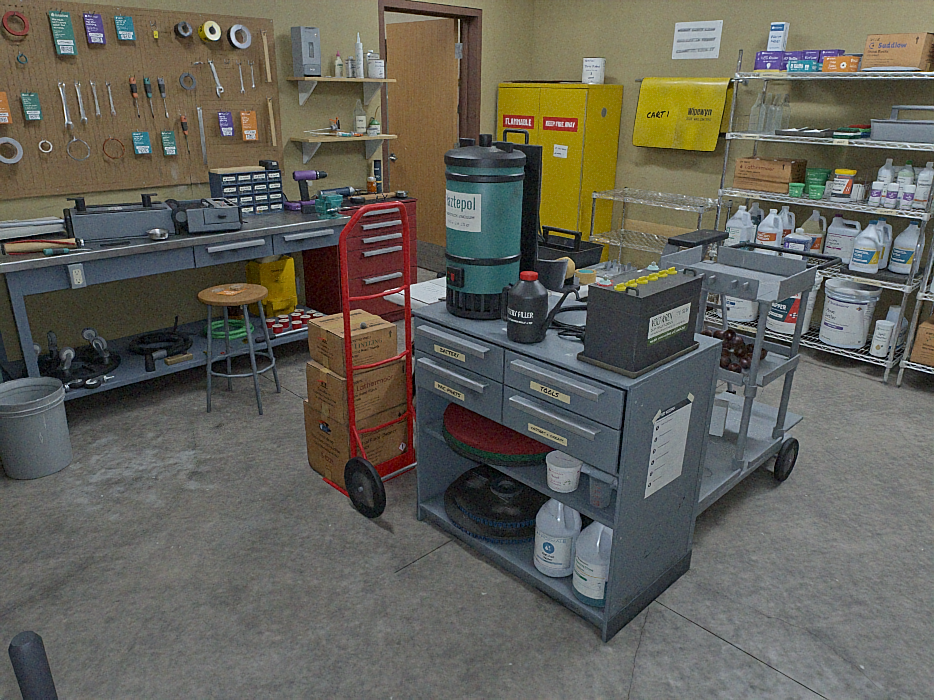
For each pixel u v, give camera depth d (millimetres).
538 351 2067
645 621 2248
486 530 2497
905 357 3985
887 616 2285
